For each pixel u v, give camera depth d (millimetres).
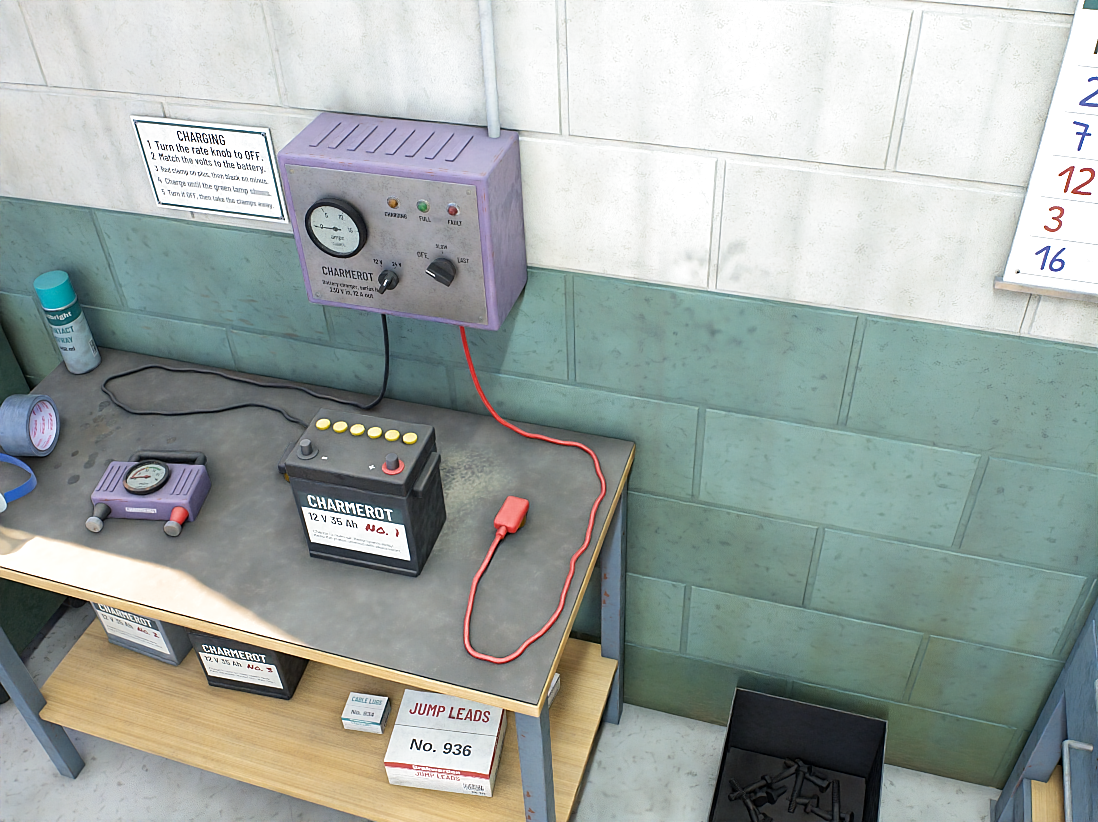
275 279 1825
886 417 1620
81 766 2237
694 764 2208
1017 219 1354
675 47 1347
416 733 1927
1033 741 1898
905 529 1756
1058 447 1559
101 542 1667
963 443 1607
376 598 1561
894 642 1943
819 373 1607
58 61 1661
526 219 1588
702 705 2252
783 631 2017
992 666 1905
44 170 1825
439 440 1827
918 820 2088
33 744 2292
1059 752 1865
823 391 1626
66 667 2162
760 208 1459
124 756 2264
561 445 1806
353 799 1915
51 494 1756
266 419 1887
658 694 2274
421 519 1558
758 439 1727
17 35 1652
